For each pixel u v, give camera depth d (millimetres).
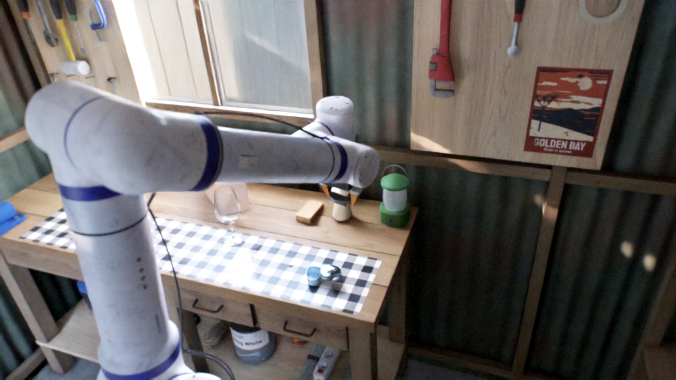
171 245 1734
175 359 1039
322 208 1859
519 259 1903
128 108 706
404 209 1739
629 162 1559
